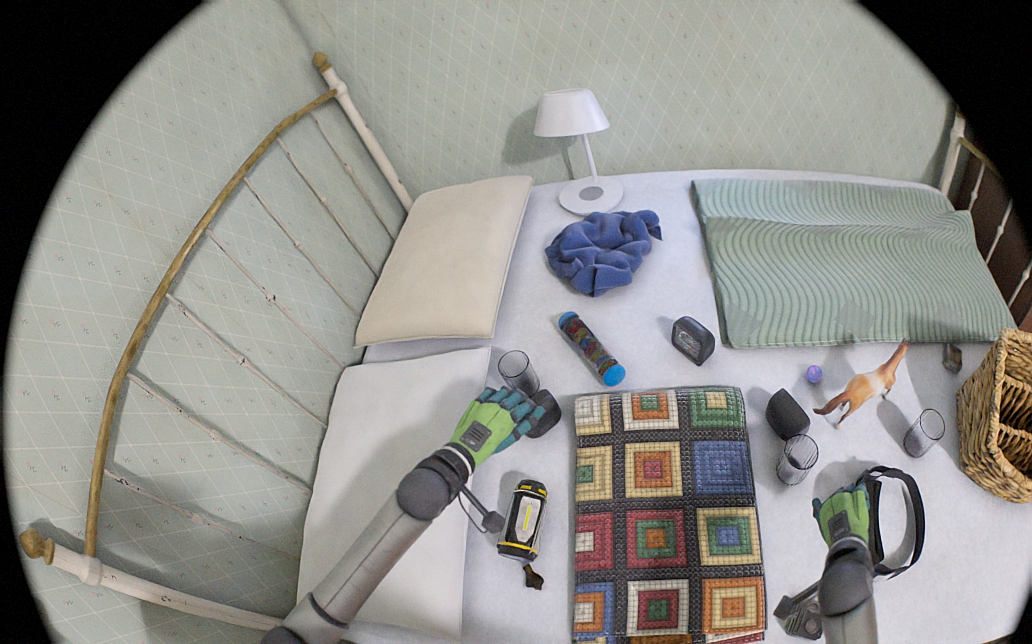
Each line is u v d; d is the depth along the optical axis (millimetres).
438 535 826
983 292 759
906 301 832
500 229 1173
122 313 612
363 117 1249
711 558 755
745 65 939
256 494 968
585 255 1087
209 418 843
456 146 1362
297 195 1069
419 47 1018
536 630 805
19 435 392
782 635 670
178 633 685
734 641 684
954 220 799
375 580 608
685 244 1112
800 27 761
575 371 1031
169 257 709
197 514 744
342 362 1303
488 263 1114
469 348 1147
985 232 886
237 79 765
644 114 1177
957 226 784
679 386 946
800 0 681
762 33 825
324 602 580
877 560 620
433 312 1085
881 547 614
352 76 1097
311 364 1174
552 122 1001
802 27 759
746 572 725
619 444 898
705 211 1111
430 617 776
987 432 553
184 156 688
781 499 781
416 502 616
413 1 870
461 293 1078
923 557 627
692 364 958
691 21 855
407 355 1200
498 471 978
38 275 407
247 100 820
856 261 920
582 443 917
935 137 870
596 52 1007
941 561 607
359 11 882
